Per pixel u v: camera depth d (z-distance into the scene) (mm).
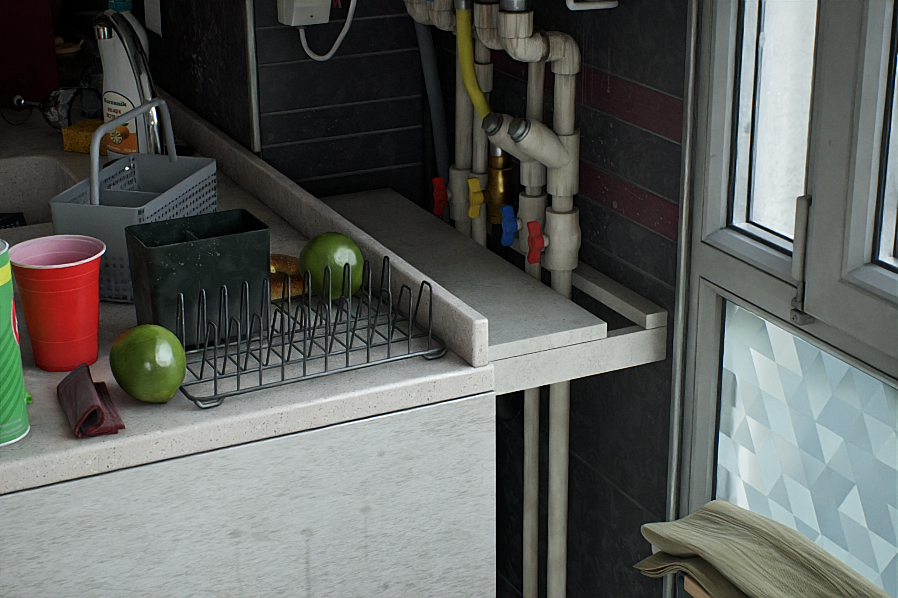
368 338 1508
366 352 1571
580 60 1750
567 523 2063
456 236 2009
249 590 1496
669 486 1799
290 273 1750
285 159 2140
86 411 1382
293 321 1655
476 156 1988
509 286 1829
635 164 1759
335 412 1475
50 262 1564
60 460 1366
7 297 1346
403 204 2145
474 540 1598
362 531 1532
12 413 1374
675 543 1473
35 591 1395
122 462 1393
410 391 1505
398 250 1959
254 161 2074
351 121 2166
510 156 1917
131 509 1412
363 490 1518
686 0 1615
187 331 1553
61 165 2256
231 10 2110
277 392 1480
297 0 2007
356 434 1494
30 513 1369
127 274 1693
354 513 1521
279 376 1516
